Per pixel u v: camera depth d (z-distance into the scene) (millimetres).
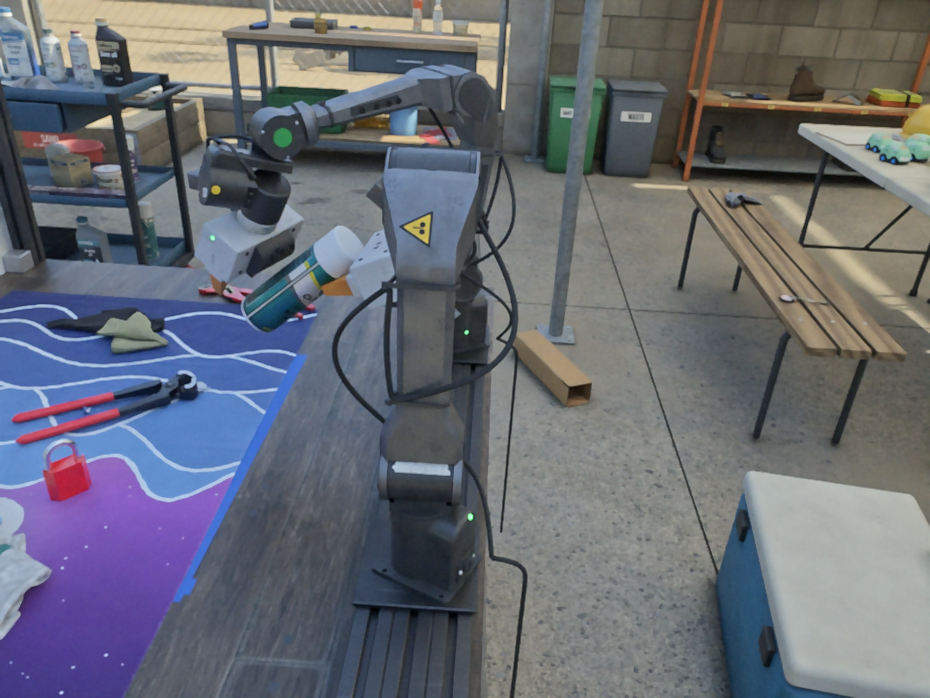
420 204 623
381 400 1167
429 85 995
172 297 1456
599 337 3069
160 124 4855
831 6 5110
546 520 2071
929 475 2344
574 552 1967
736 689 1568
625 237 4162
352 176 4964
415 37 4823
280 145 928
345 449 1051
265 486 973
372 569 789
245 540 885
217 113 5648
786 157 5515
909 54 5235
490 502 2126
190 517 914
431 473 717
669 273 3723
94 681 711
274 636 766
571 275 3639
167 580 824
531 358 2778
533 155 5541
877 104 5054
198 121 5465
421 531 743
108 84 2809
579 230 4230
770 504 1620
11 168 1458
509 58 5361
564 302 2967
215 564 849
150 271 1561
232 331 1343
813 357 3004
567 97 5028
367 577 781
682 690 1615
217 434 1067
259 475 992
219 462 1011
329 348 1307
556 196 4789
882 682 1238
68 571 829
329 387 1194
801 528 1557
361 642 716
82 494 941
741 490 2231
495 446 2365
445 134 1144
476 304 1209
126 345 1250
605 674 1641
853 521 1585
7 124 1440
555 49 5318
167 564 845
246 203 956
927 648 1301
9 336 1287
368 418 1122
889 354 2094
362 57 4678
